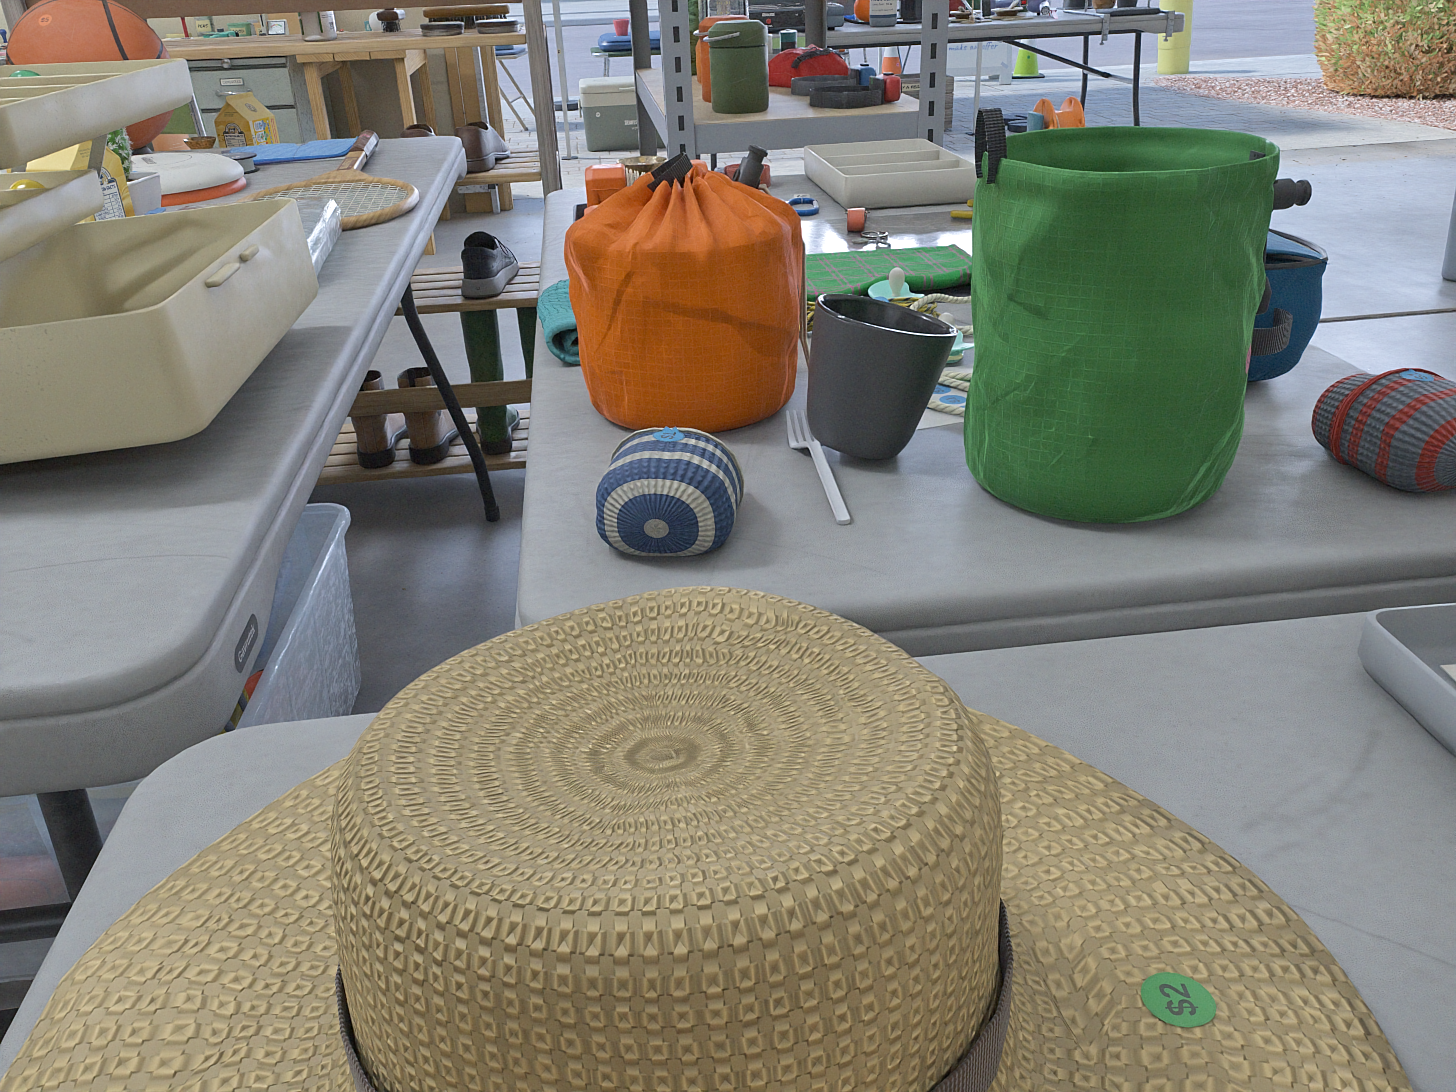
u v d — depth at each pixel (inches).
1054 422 24.71
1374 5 283.11
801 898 9.89
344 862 11.13
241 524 27.47
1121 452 24.47
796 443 30.28
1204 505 26.38
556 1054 10.16
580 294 31.09
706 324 29.53
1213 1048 13.17
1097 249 22.86
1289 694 19.84
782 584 23.89
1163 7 352.25
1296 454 28.70
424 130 87.95
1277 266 30.74
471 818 11.19
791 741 12.16
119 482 29.95
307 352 39.30
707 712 12.82
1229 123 268.26
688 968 9.68
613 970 9.70
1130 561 24.19
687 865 10.32
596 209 29.82
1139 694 19.99
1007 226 24.06
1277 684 20.11
